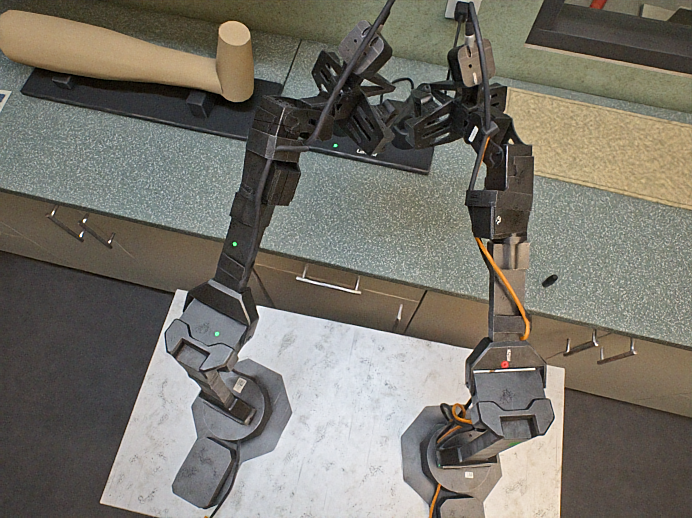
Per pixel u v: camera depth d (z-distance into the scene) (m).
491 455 0.732
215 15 1.204
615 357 1.047
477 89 0.559
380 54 0.502
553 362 1.374
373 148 0.588
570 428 1.696
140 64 1.003
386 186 1.040
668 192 1.036
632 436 1.688
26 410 1.703
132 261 1.474
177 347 0.602
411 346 1.046
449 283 0.955
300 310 1.539
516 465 0.955
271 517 0.916
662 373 1.211
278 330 1.057
